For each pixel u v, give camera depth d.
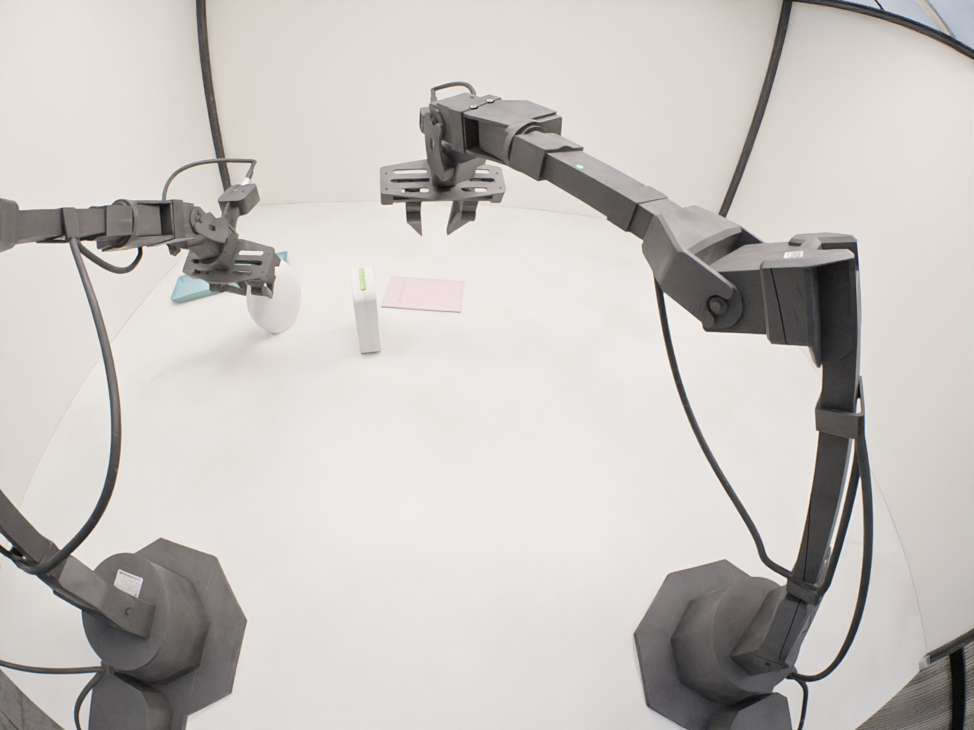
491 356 0.617
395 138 0.877
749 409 0.581
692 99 0.767
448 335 0.643
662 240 0.197
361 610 0.349
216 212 0.902
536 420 0.538
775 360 0.681
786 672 0.234
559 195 0.998
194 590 0.317
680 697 0.284
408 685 0.301
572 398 0.570
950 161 0.252
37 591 0.247
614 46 0.694
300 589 0.354
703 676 0.266
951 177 0.262
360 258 0.791
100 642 0.199
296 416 0.508
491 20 0.665
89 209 0.194
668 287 0.195
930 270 0.359
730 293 0.166
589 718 0.283
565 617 0.359
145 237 0.276
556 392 0.576
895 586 0.334
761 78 0.684
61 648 0.215
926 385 0.382
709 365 0.648
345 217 0.927
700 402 0.584
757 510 0.449
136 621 0.212
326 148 0.882
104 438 0.433
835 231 0.589
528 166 0.270
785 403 0.598
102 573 0.247
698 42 0.652
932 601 0.267
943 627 0.215
